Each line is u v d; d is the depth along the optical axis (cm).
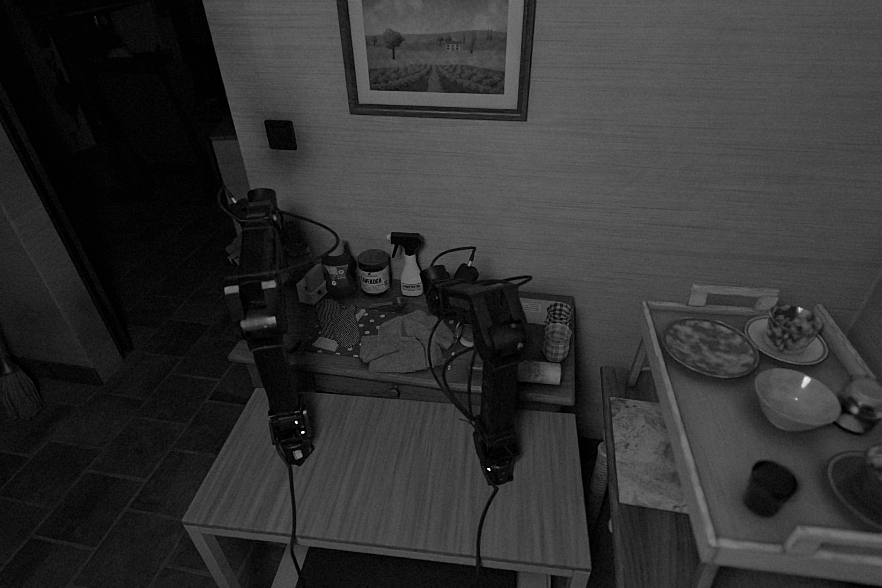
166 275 306.2
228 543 173.3
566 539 98.5
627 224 140.3
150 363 245.1
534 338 139.3
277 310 92.0
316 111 138.9
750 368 93.4
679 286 148.1
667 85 118.7
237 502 106.2
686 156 127.0
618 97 122.2
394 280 162.9
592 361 170.4
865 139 117.2
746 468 78.8
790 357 96.3
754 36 110.0
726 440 83.0
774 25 108.3
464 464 112.4
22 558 170.6
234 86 139.4
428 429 120.3
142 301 285.7
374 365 131.8
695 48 113.4
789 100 115.7
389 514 103.3
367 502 105.6
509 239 150.1
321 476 110.7
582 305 158.4
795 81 113.3
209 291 292.2
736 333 101.3
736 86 116.1
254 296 92.4
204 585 162.5
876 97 112.1
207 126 344.9
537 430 119.4
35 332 221.2
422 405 126.2
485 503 104.8
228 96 141.4
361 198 151.8
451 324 144.1
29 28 368.3
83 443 208.0
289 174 151.8
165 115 343.4
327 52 129.4
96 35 433.6
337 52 128.9
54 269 204.6
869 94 112.1
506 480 108.1
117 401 226.0
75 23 452.1
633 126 125.4
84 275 225.6
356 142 141.9
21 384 212.4
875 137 116.6
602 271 150.2
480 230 150.2
